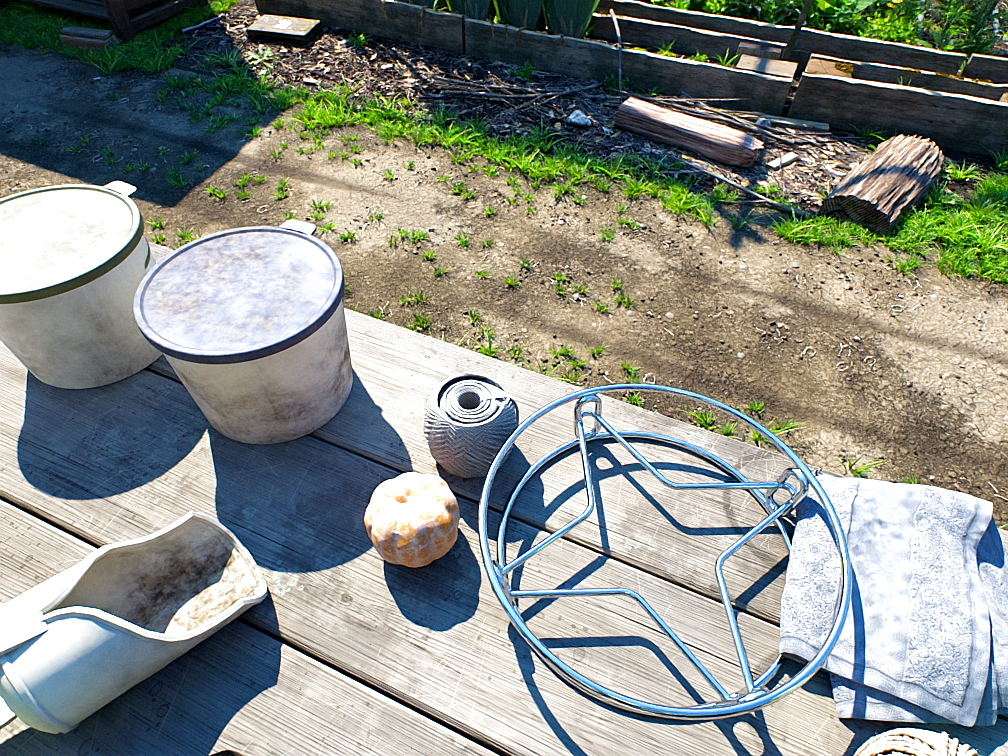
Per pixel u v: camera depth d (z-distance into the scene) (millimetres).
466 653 425
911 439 1535
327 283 494
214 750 386
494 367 600
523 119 2602
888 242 2063
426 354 610
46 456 525
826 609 426
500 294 1869
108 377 571
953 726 401
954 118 2391
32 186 2201
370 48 3030
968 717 387
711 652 428
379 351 611
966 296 1889
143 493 503
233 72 2838
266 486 509
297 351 470
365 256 1984
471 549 475
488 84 2787
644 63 2692
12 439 536
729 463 531
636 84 2743
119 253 514
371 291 1870
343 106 2596
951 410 1598
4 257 508
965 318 1824
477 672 417
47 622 355
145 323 458
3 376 582
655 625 440
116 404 563
